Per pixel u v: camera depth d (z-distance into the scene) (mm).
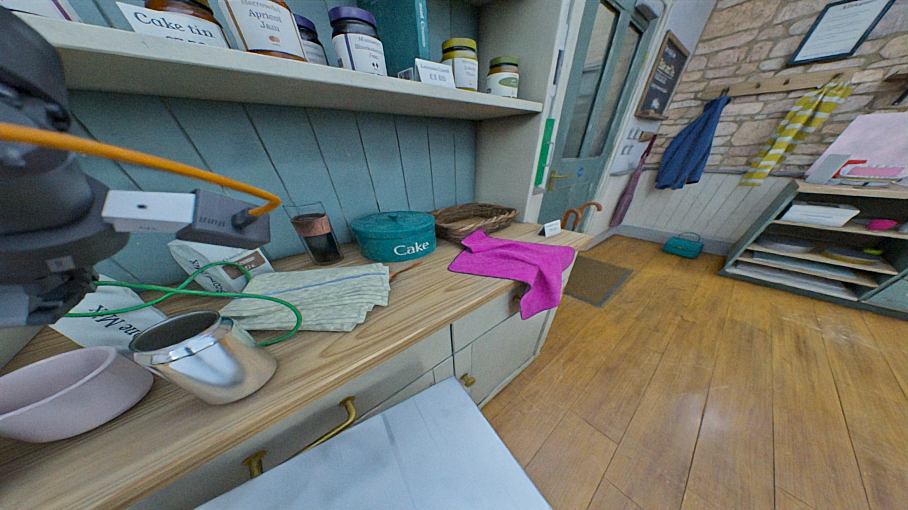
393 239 507
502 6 557
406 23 396
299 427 305
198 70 254
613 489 720
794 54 1532
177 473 203
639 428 874
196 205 144
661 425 881
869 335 1269
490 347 648
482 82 680
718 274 1884
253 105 426
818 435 842
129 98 344
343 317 346
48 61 108
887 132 1385
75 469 195
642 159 2056
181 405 243
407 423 243
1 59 91
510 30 568
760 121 1769
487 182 837
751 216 1980
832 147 1529
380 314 373
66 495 180
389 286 449
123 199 129
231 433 220
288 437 300
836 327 1328
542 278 538
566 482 737
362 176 607
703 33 1774
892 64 1361
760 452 799
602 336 1300
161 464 197
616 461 783
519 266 510
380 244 515
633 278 1861
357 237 538
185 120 385
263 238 170
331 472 207
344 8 328
